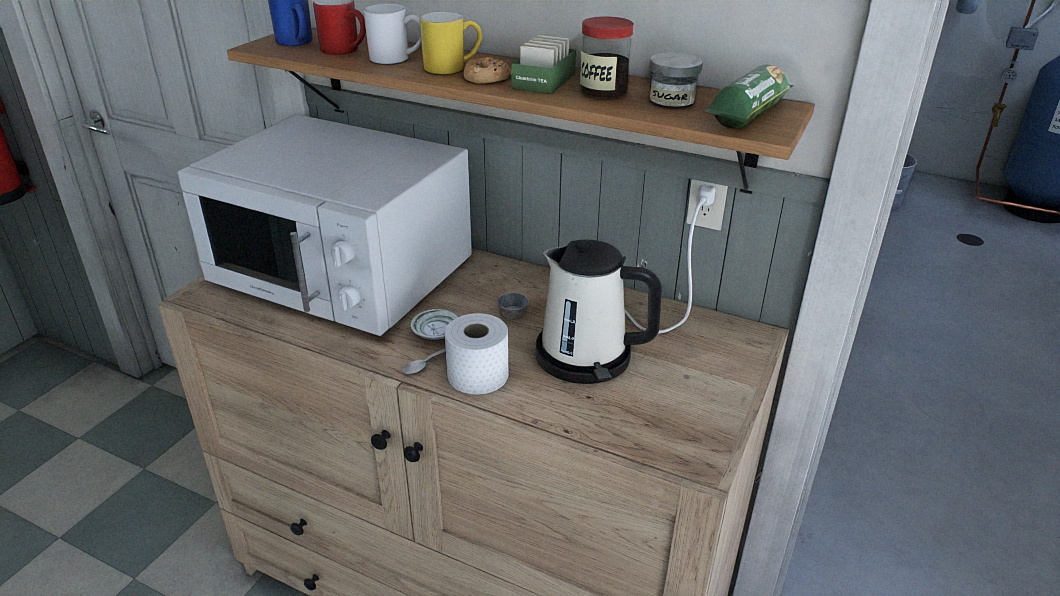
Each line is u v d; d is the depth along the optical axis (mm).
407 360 1477
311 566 1920
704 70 1393
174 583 2108
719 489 1214
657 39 1404
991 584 2119
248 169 1549
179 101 2159
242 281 1625
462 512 1526
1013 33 3765
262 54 1554
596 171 1592
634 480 1259
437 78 1431
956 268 3520
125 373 2858
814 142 1369
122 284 2666
